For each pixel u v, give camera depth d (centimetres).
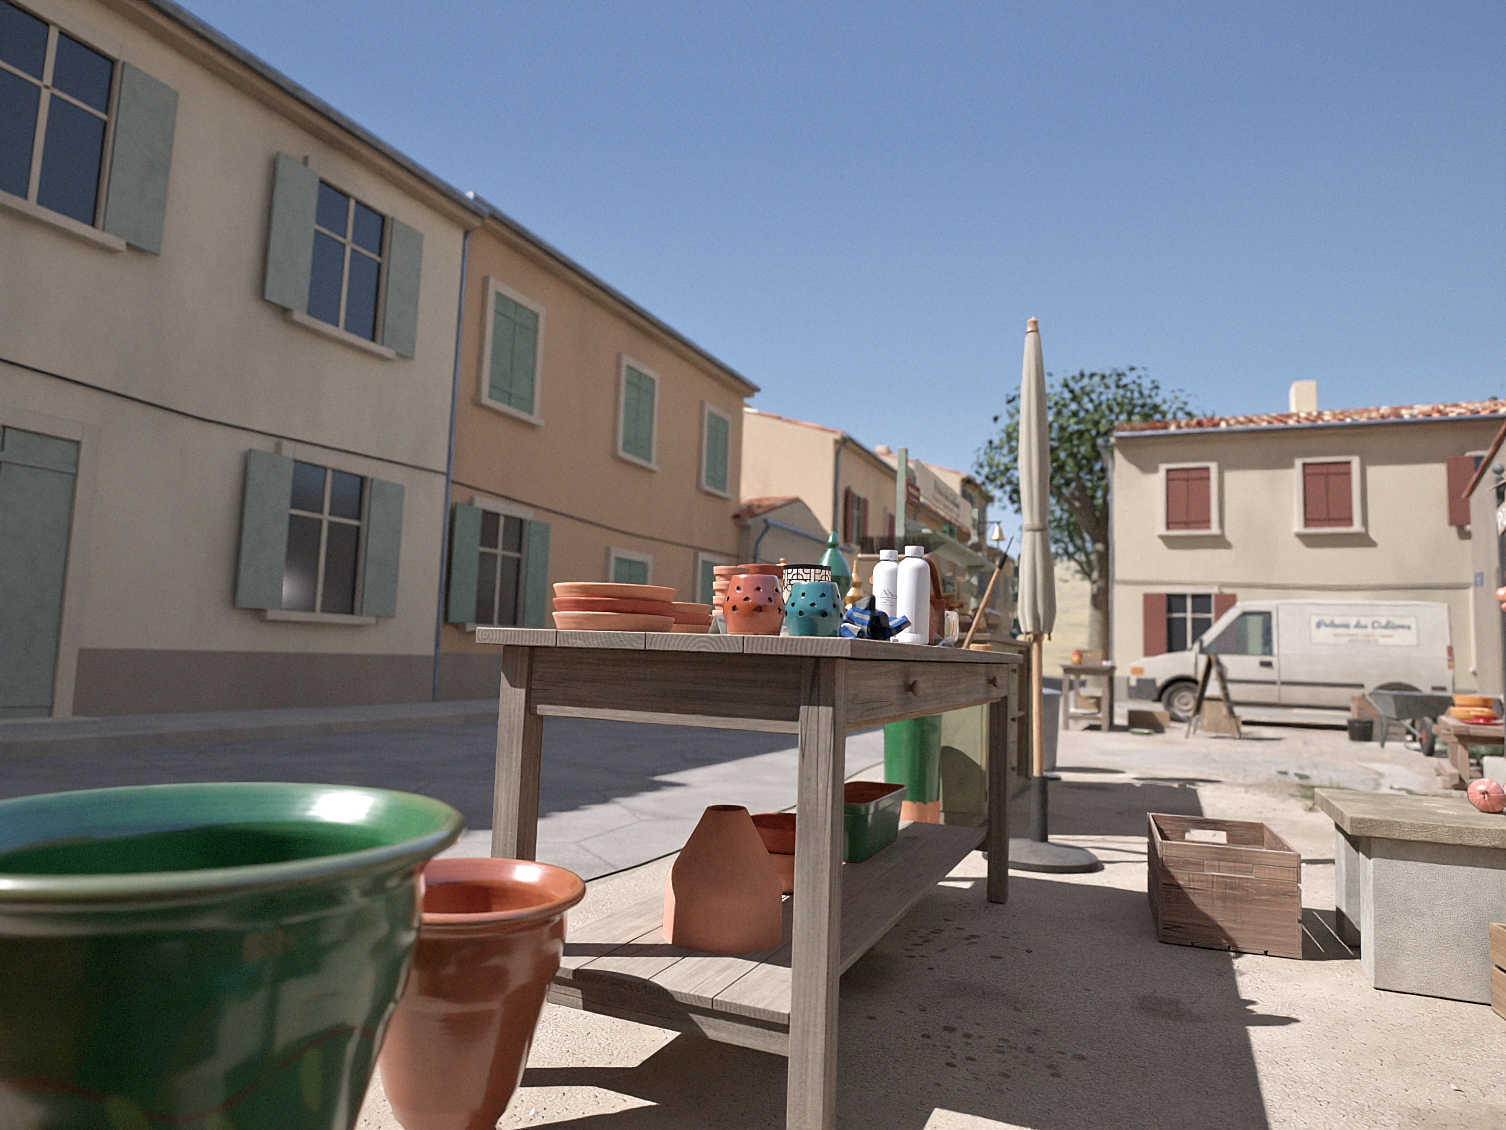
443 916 124.4
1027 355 389.5
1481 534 1413.7
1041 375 386.5
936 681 210.4
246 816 114.3
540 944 133.4
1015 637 539.4
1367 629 1261.7
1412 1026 204.6
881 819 262.9
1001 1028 197.6
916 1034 192.9
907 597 204.2
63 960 71.2
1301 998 220.7
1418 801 261.5
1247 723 1384.3
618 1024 192.4
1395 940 227.3
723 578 236.5
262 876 74.2
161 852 109.5
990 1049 186.6
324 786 118.2
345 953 82.9
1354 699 1143.9
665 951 171.1
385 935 87.7
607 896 292.4
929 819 404.5
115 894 69.1
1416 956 225.2
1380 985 227.5
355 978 84.2
